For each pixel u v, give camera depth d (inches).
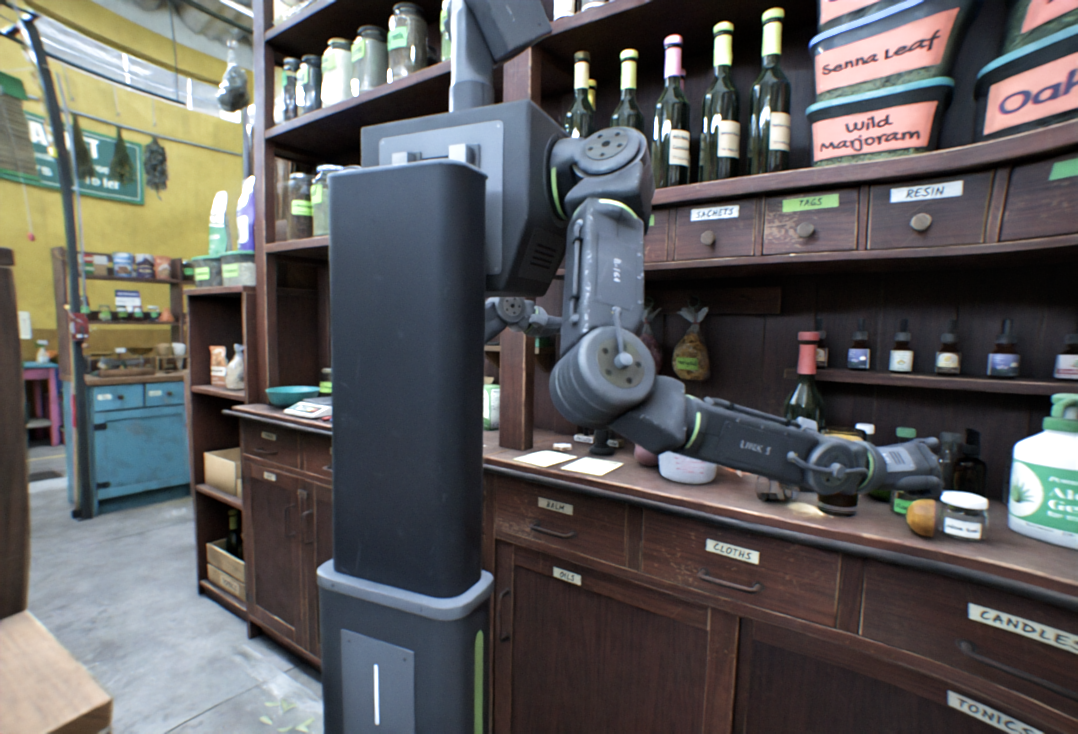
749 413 25.17
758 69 49.73
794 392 42.75
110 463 136.21
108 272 150.19
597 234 26.14
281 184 89.56
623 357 22.76
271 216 80.66
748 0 43.45
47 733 18.37
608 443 56.86
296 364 88.34
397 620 26.60
